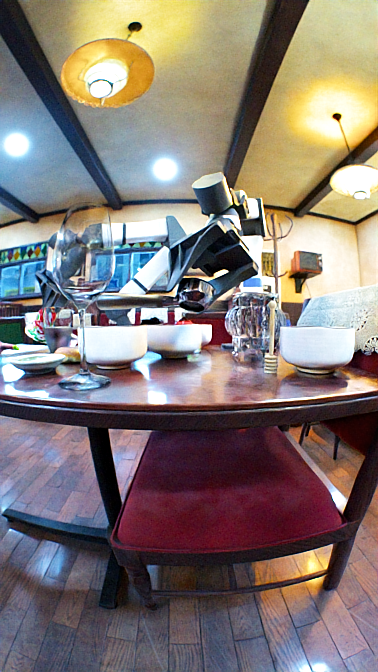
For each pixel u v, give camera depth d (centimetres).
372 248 300.9
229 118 146.4
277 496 35.0
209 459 48.7
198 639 23.7
